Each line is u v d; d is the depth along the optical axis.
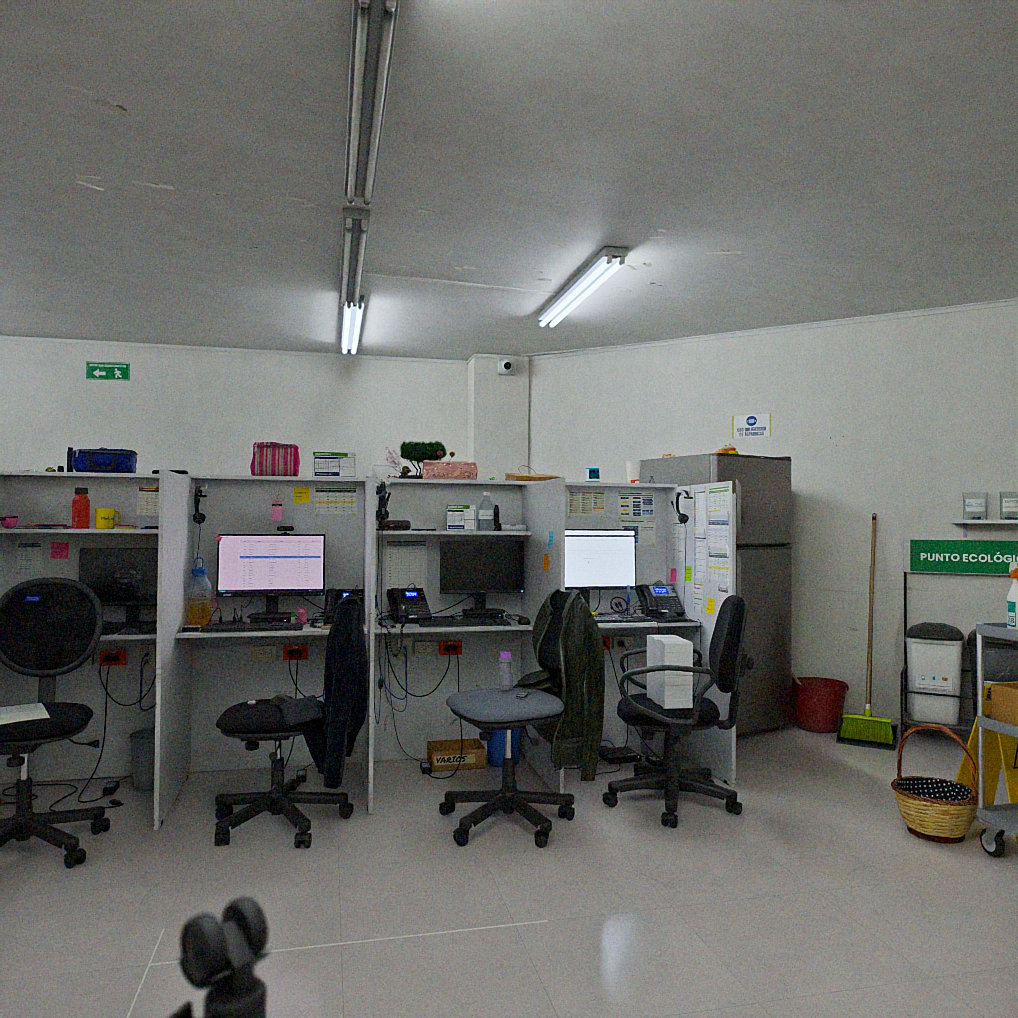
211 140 2.687
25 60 2.229
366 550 3.737
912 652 4.450
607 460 5.744
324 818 3.270
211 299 4.588
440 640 4.141
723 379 5.328
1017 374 4.481
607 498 4.365
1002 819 2.851
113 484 3.801
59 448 5.567
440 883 2.683
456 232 3.516
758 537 4.553
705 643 3.963
